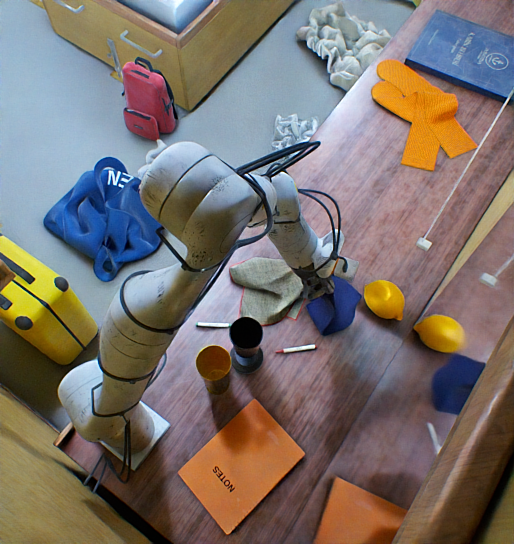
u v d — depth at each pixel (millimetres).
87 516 779
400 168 1390
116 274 2045
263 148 2359
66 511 702
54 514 635
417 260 1276
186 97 2334
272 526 1034
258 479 1058
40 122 2420
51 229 2147
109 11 2208
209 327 1205
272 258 1280
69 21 2455
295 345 1187
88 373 807
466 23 1577
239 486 1053
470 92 1496
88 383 799
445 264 1271
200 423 1116
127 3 2172
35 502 620
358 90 1503
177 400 1136
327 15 2524
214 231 523
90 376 805
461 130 1435
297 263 968
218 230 523
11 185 2276
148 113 2268
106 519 880
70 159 2334
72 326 1753
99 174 2108
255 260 1254
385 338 1193
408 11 2711
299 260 959
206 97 2478
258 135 2389
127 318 639
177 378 1156
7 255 1625
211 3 2198
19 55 2591
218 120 2426
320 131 1443
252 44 2571
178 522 1038
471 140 1421
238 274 1240
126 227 2093
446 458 193
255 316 1215
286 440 1089
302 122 2360
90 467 1081
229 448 1083
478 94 1493
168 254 2135
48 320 1612
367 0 2746
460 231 1309
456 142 1418
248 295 1237
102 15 2260
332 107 2455
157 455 1089
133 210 2102
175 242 2159
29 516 544
